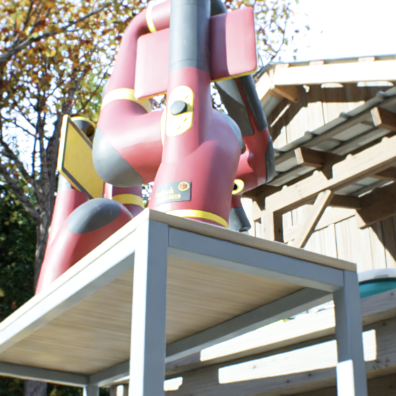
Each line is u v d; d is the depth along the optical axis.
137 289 0.774
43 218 11.765
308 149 3.402
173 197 1.036
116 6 9.839
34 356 1.499
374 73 4.412
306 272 0.908
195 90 1.154
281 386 1.369
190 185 1.044
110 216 1.555
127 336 1.306
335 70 4.731
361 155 3.255
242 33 1.233
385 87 4.692
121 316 1.177
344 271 0.950
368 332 1.236
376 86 4.766
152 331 0.742
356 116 3.136
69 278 0.997
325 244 4.729
